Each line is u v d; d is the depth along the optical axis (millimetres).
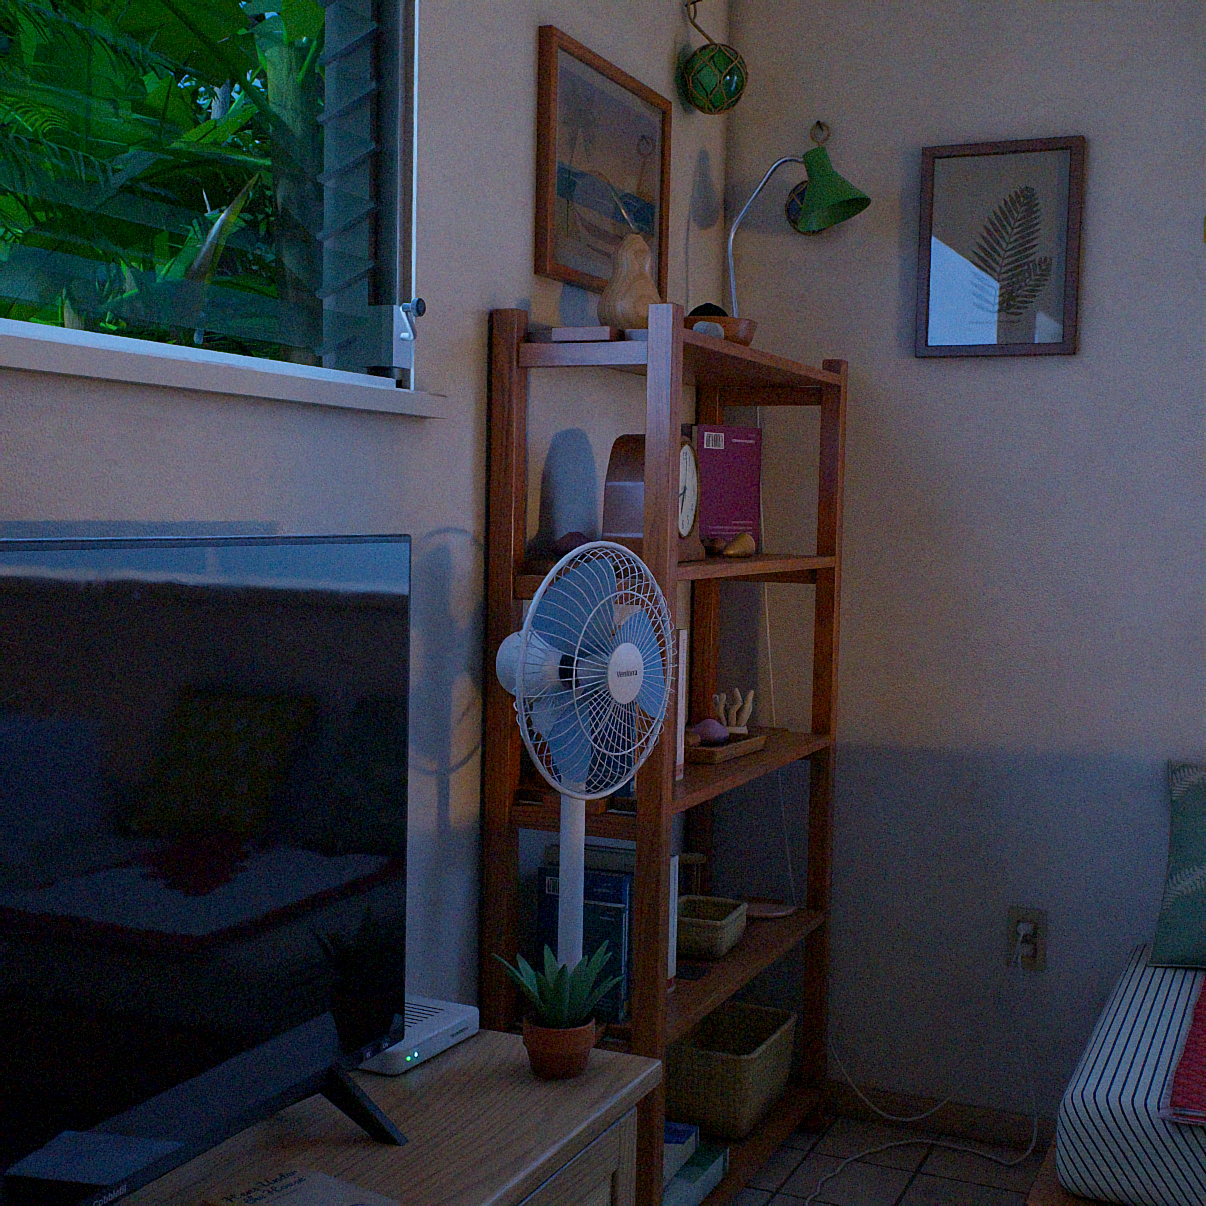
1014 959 3008
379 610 1720
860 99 3124
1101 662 2992
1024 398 3025
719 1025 3136
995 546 3061
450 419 2277
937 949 3146
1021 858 3070
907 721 3147
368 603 1699
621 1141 1845
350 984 1702
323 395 1926
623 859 2430
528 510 2513
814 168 2890
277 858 1571
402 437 2162
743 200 3232
